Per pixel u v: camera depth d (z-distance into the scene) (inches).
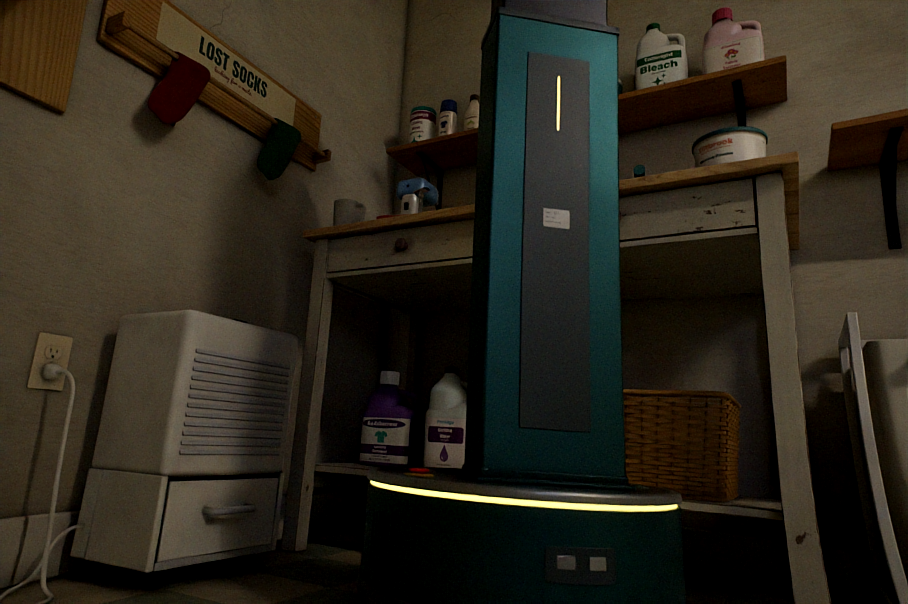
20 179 50.86
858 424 62.51
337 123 88.10
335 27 89.53
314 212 82.11
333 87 87.97
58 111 53.60
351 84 91.86
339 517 80.99
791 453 45.00
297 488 66.35
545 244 39.77
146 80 61.67
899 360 50.28
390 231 68.77
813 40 73.49
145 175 60.68
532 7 44.64
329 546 69.06
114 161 57.99
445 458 65.12
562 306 38.99
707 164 54.94
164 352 50.53
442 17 103.76
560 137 41.84
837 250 66.95
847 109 69.91
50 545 48.15
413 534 34.67
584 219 40.74
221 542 51.32
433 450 65.95
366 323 90.44
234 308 68.97
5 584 47.78
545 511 32.51
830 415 63.74
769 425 66.09
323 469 67.64
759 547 63.44
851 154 65.31
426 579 33.48
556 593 31.57
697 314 72.26
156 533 46.34
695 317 72.29
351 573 56.23
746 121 74.89
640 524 33.85
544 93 42.40
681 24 82.09
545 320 38.54
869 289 64.75
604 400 38.14
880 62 69.64
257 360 56.07
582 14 45.33
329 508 79.40
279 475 57.70
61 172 53.70
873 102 68.90
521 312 38.37
